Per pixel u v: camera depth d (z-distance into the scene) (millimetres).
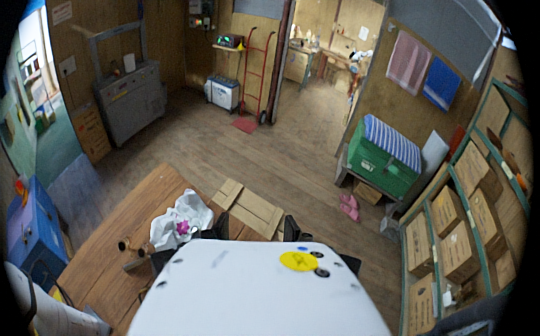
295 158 2105
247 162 1925
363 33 3497
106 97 1276
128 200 518
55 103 2182
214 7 1929
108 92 1278
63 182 1158
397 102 1500
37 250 320
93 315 236
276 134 2367
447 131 1231
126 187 1405
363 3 3069
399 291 1121
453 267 633
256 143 2168
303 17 4071
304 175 1939
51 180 1090
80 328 153
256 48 1879
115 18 1257
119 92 1413
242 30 1990
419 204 1318
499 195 437
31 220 352
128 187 1412
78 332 141
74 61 970
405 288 1049
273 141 2252
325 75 4673
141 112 1804
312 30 4161
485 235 397
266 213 1131
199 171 1725
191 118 2317
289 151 2173
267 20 1782
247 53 1939
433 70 968
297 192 1762
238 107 2399
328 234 1487
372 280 1209
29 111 1117
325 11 3695
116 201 1278
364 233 1534
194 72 2755
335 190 1865
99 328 221
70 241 851
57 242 552
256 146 2130
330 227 1540
